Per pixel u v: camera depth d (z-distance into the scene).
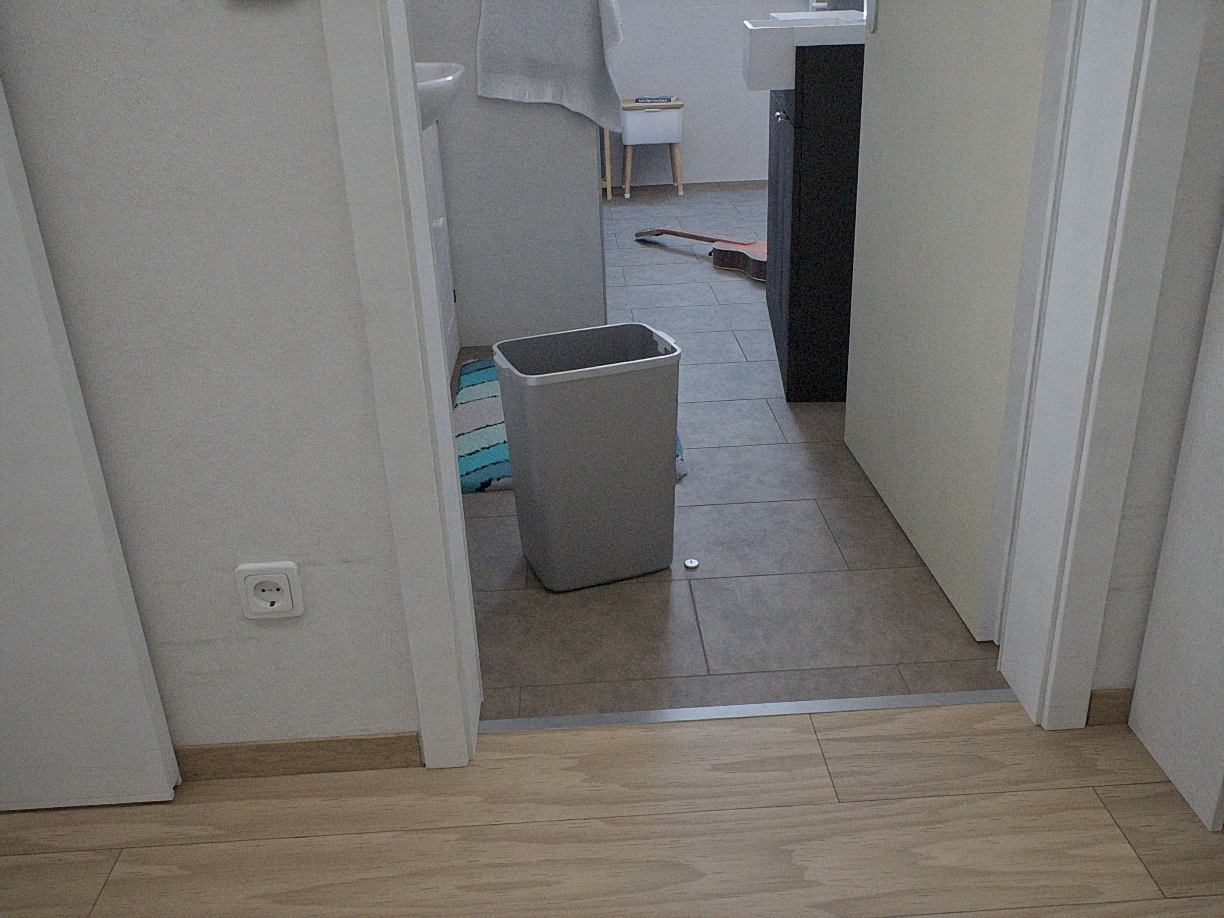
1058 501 1.442
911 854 1.343
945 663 1.709
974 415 1.699
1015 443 1.607
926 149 1.843
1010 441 1.605
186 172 1.191
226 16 1.129
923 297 1.904
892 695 1.639
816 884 1.305
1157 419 1.371
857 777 1.475
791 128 2.570
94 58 1.139
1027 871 1.311
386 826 1.423
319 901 1.310
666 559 1.993
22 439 1.251
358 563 1.400
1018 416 1.589
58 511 1.290
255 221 1.216
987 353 1.632
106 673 1.386
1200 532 1.342
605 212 5.153
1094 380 1.339
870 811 1.415
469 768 1.522
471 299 3.250
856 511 2.202
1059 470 1.434
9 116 1.141
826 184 2.543
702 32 5.501
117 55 1.139
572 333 1.984
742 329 3.365
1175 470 1.402
